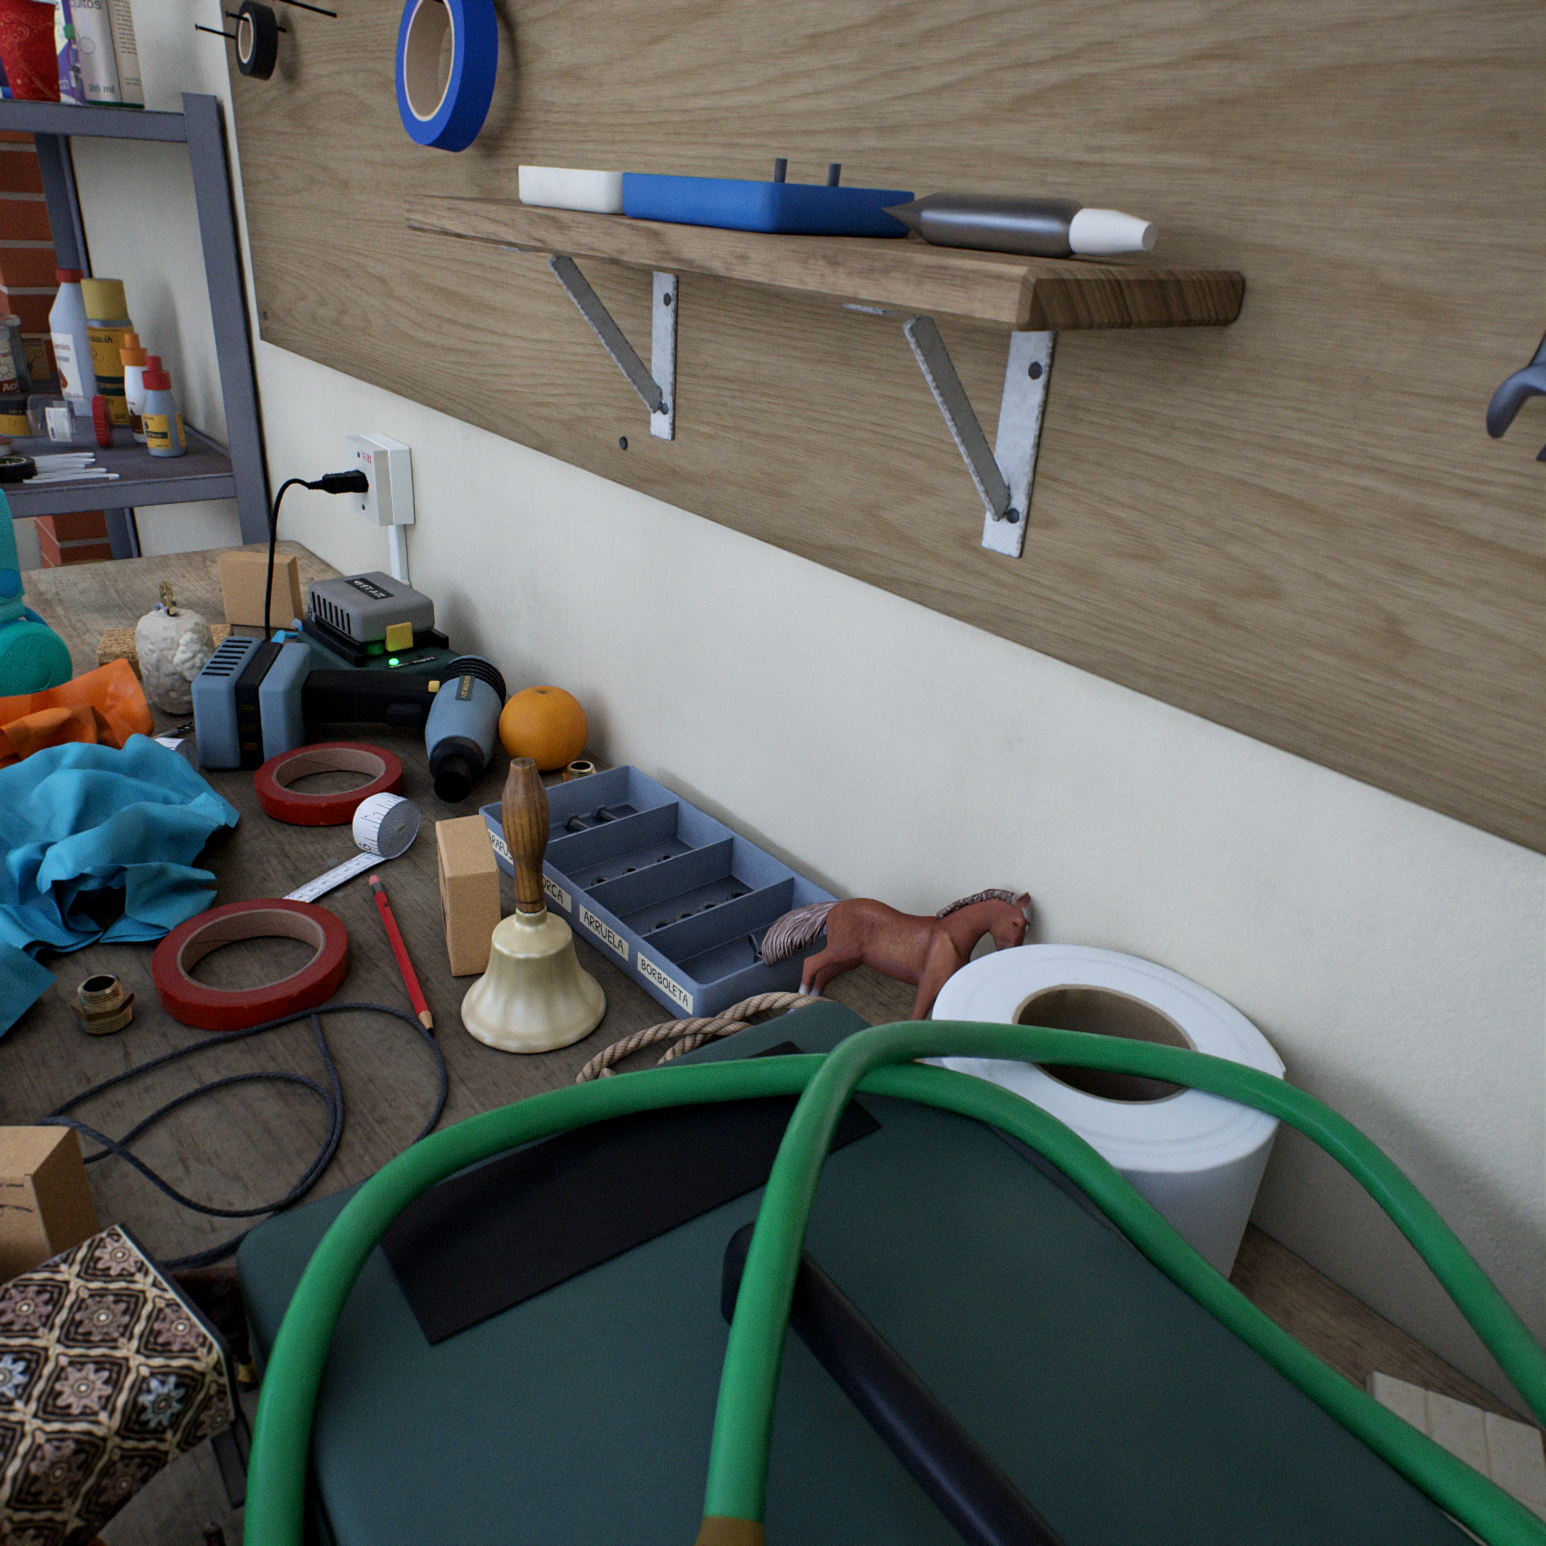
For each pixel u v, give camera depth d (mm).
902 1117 467
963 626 648
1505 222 394
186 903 745
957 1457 299
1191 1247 427
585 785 894
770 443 714
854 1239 411
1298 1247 571
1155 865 585
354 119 1060
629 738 963
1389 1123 519
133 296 1868
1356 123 422
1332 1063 534
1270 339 464
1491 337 404
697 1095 455
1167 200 483
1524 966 459
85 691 947
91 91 1327
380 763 928
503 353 946
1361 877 503
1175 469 509
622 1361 364
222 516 1760
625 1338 371
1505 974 466
